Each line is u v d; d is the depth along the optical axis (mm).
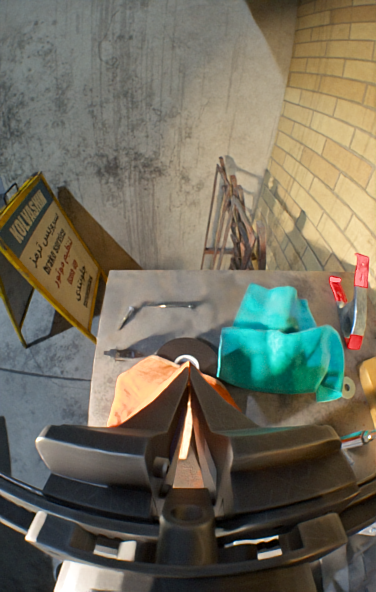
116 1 344
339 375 256
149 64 576
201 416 75
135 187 977
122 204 1037
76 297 952
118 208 1051
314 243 649
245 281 390
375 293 402
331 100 430
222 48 531
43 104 619
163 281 378
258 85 643
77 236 1056
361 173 406
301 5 311
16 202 635
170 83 642
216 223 1158
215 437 55
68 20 367
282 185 820
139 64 571
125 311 334
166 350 277
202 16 426
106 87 625
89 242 1188
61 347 1089
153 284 372
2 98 536
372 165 364
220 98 693
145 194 1008
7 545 308
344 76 340
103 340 299
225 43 514
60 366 1019
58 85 575
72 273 959
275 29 441
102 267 1337
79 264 1036
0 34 299
